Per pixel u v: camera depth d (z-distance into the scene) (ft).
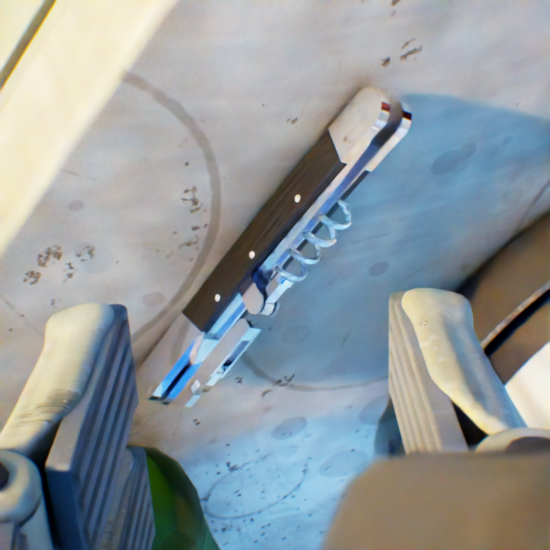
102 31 0.737
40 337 0.903
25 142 0.792
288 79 0.789
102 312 0.537
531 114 0.943
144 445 1.110
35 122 0.786
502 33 0.846
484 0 0.809
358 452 1.336
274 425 1.192
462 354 0.486
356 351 1.139
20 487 0.405
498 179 1.000
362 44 0.792
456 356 0.482
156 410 1.067
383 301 1.083
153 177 0.810
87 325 0.525
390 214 0.972
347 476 1.378
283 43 0.760
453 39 0.828
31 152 0.782
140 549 0.569
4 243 0.802
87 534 0.440
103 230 0.833
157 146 0.787
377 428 1.305
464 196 0.998
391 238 1.003
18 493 0.402
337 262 0.997
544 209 1.073
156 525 0.914
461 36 0.829
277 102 0.803
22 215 0.788
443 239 1.040
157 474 0.941
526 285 1.058
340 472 1.360
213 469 1.213
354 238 0.978
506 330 1.108
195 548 0.977
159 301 0.932
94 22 0.748
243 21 0.729
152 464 0.948
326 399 1.194
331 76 0.805
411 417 0.487
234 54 0.749
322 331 1.080
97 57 0.736
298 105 0.814
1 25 1.476
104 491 0.485
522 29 0.852
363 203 0.943
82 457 0.436
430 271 1.076
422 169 0.940
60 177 0.772
